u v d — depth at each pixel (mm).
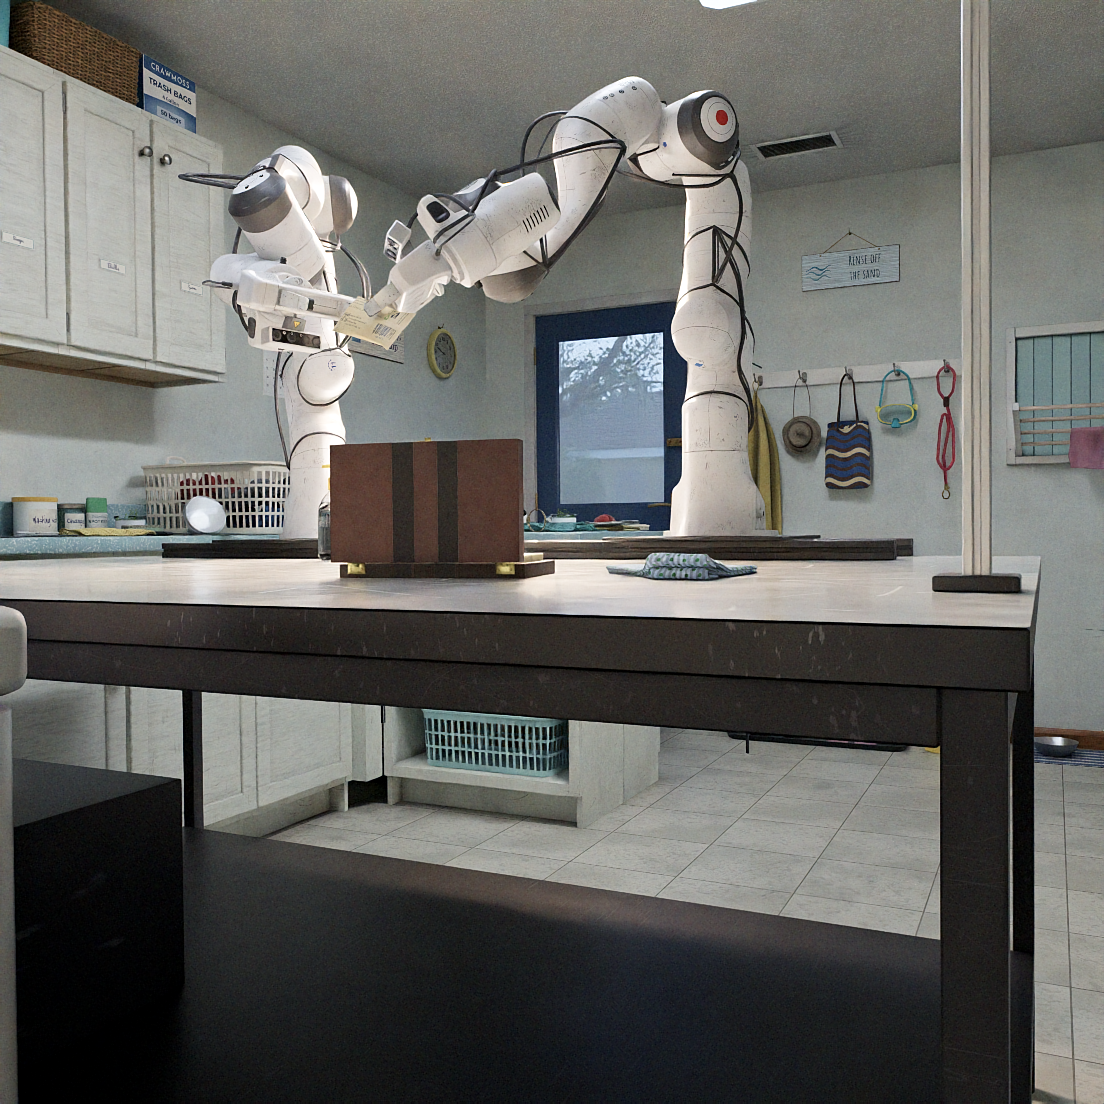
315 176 1831
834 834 3075
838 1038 1381
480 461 1043
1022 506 4313
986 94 773
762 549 1608
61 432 3085
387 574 1091
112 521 3212
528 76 3523
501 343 5356
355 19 3120
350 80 3541
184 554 2109
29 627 795
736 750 4253
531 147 4175
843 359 4615
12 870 658
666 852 2918
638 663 583
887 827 3141
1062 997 1998
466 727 3345
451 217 1425
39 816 1357
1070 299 4221
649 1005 1482
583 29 3196
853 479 4491
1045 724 4292
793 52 3364
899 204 4499
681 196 4808
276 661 706
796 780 3738
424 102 3728
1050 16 3142
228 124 3712
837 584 890
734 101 3745
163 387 3377
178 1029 1423
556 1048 1361
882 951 1663
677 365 4963
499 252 1444
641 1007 1476
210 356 3191
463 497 1049
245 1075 1301
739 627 558
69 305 2739
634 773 3548
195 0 3000
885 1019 1433
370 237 4483
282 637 691
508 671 630
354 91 3629
